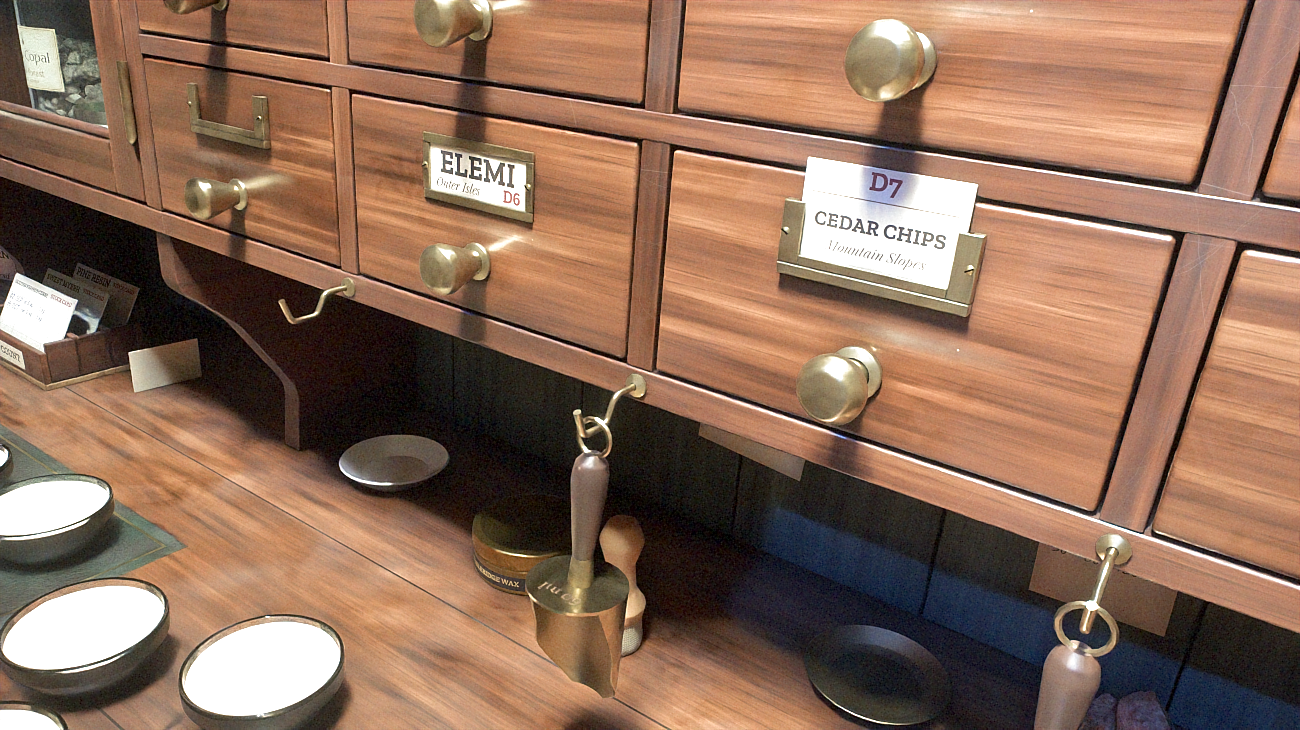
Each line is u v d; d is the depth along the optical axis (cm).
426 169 44.4
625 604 40.7
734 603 60.4
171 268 62.2
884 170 31.3
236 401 83.3
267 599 57.1
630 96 36.7
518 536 60.1
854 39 28.2
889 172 31.3
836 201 32.6
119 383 85.0
